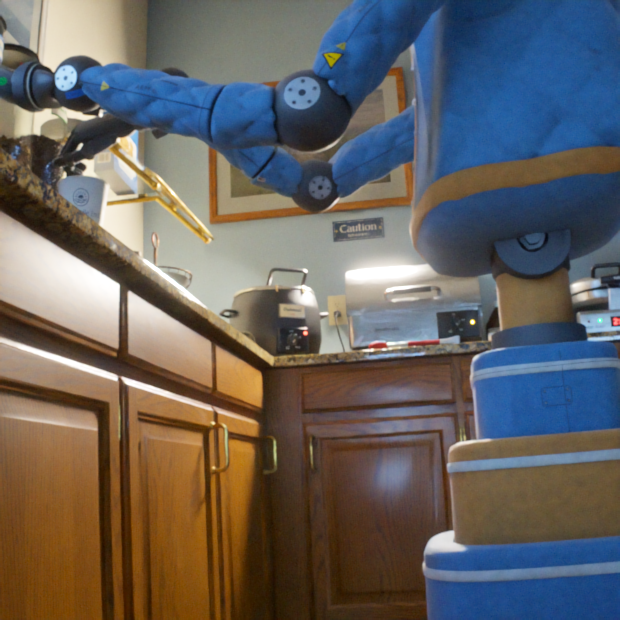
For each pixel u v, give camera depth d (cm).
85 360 108.7
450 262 108.8
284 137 85.5
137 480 118.9
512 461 87.2
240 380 193.9
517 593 80.6
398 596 213.0
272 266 304.6
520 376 92.9
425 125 97.1
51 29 239.3
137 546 115.9
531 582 80.5
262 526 206.7
